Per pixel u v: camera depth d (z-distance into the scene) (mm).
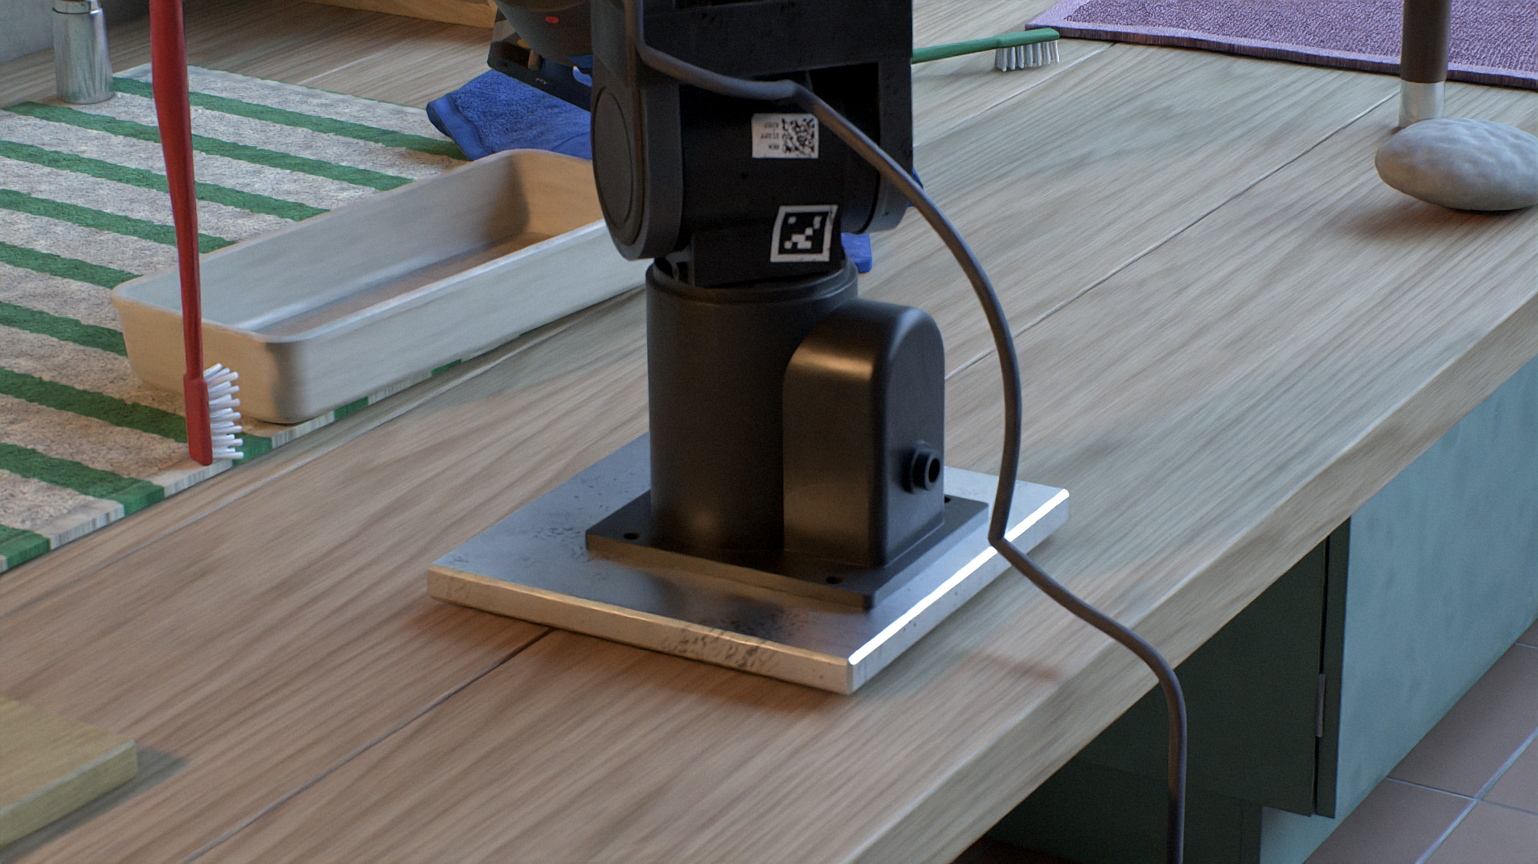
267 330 1273
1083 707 1021
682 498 1050
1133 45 1663
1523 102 1562
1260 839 2585
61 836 925
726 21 984
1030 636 1035
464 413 1215
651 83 981
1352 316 1297
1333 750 2525
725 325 1022
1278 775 2554
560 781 951
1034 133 1527
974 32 1689
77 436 1186
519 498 1141
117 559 1101
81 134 1528
